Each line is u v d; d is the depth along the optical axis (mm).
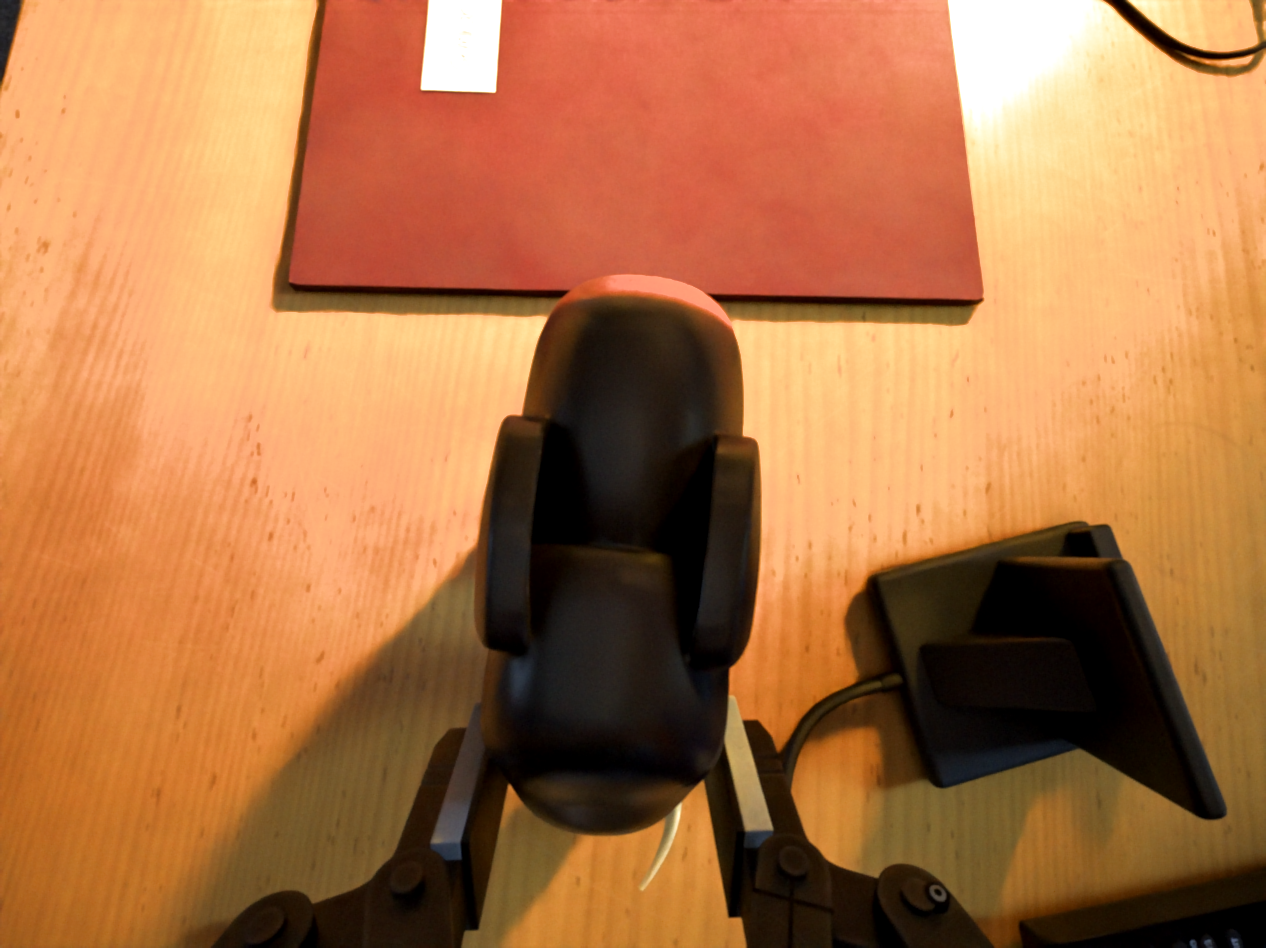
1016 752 225
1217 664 246
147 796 220
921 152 282
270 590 237
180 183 270
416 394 255
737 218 271
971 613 234
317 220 262
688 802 228
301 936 84
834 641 242
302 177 273
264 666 231
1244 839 233
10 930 210
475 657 235
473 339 261
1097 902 227
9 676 226
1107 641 176
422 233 263
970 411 264
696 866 223
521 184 270
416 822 107
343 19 284
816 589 246
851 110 285
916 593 235
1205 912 207
